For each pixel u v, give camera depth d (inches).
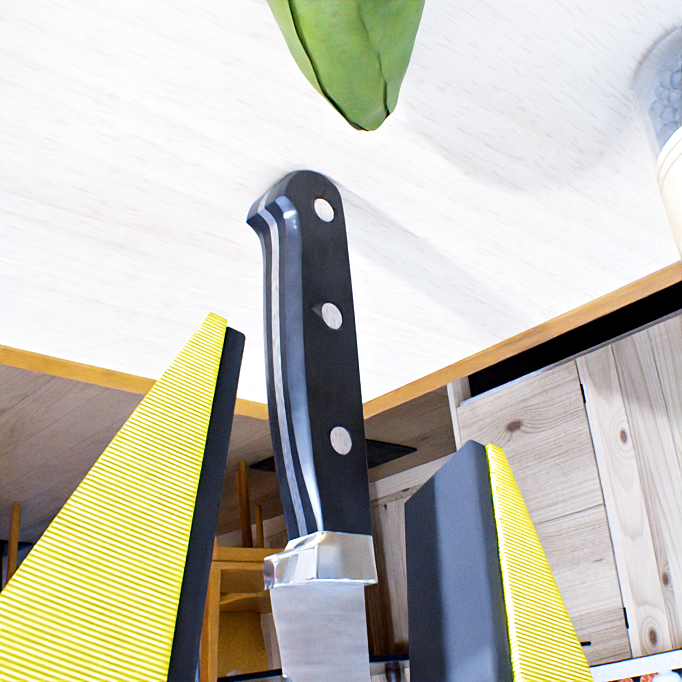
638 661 73.69
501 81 8.99
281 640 7.79
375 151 9.92
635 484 79.78
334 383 9.09
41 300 12.18
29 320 12.69
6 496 127.44
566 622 2.65
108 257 11.35
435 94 9.10
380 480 138.32
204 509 2.23
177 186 10.10
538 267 12.95
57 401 94.96
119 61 8.08
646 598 76.28
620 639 77.10
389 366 15.84
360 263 12.28
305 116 9.21
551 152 10.27
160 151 9.46
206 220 10.84
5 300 12.05
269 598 121.78
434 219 11.41
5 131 8.76
